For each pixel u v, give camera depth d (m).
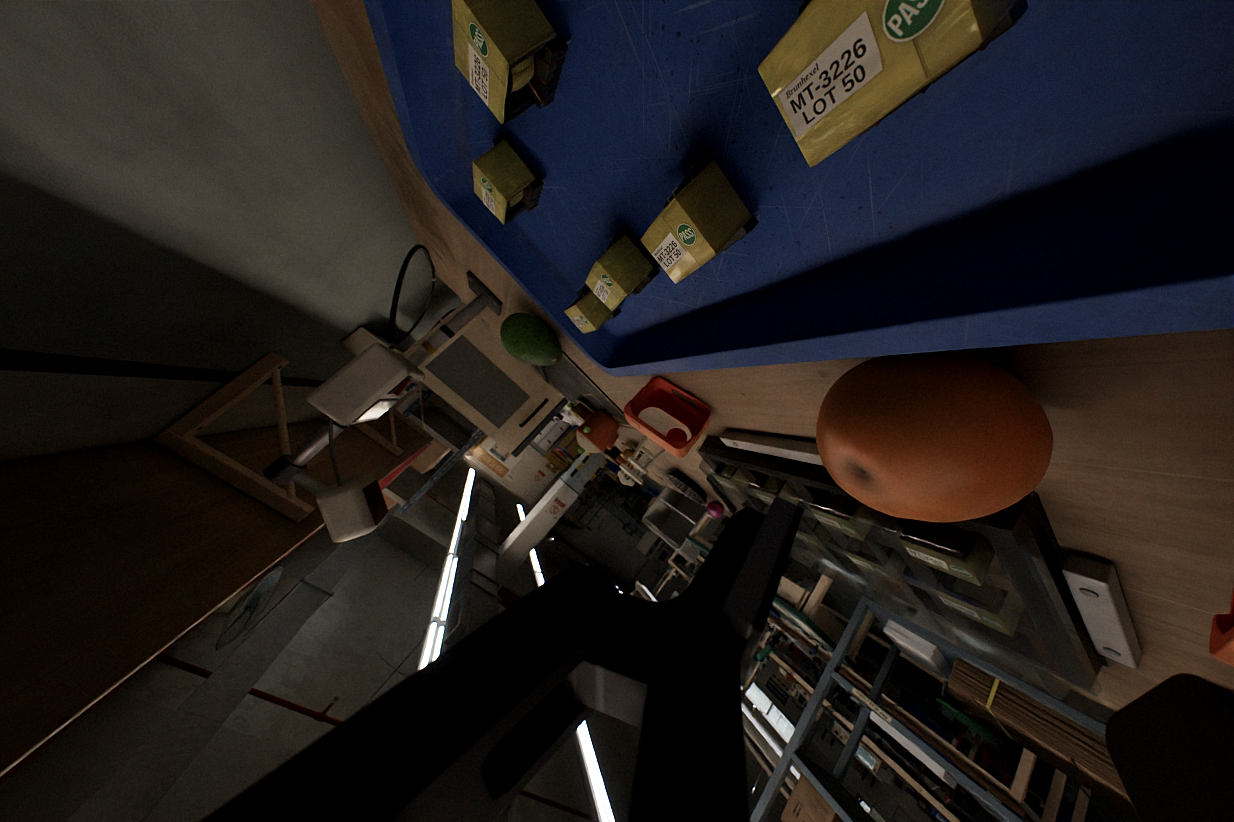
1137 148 0.071
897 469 0.111
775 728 4.163
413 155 0.250
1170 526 0.127
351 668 2.757
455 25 0.122
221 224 0.342
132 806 1.208
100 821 1.140
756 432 0.298
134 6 0.201
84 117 0.220
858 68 0.064
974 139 0.085
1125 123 0.070
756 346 0.158
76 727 1.567
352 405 0.382
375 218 0.511
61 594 0.306
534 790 3.034
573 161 0.185
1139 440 0.112
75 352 0.332
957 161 0.089
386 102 0.282
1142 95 0.066
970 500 0.105
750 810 5.709
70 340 0.320
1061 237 0.079
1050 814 2.375
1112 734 0.056
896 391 0.113
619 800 3.692
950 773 1.113
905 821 5.718
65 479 0.386
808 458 0.248
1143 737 0.052
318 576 2.653
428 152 0.245
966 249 0.095
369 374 0.388
